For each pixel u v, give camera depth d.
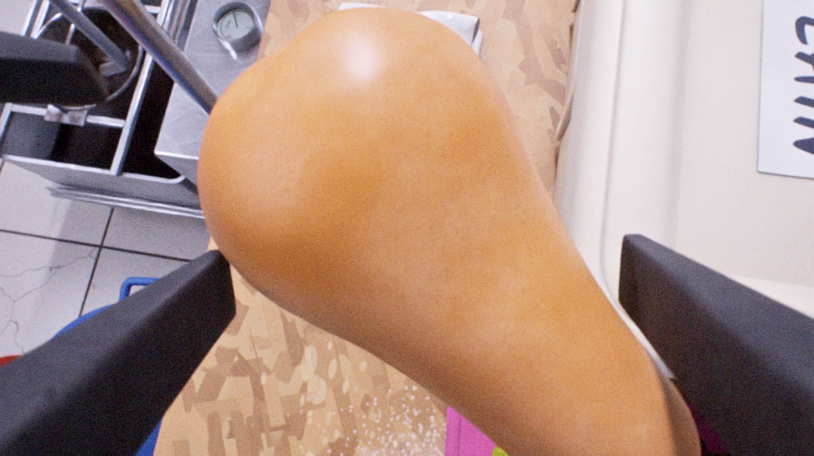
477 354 0.092
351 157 0.085
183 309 0.098
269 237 0.090
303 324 0.439
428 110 0.088
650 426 0.094
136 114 0.920
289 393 0.427
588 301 0.097
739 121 0.228
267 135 0.088
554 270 0.095
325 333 0.436
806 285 0.211
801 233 0.216
